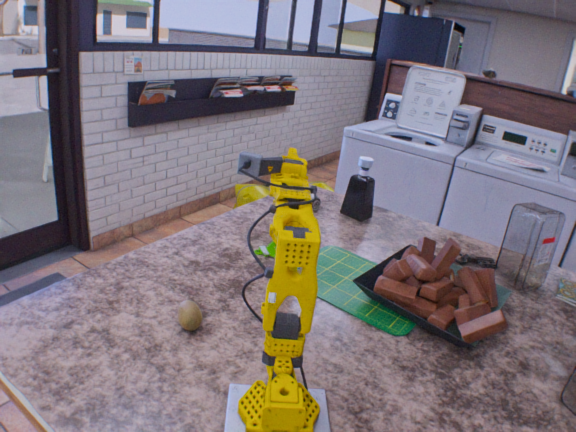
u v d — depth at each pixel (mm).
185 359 641
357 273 944
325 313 798
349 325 772
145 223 2882
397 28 5016
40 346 612
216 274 877
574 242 1918
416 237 1169
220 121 3228
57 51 2119
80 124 2257
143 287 800
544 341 779
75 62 2106
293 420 491
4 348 592
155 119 2592
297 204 594
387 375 661
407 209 2362
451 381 659
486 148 2440
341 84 4755
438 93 2608
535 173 2029
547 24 5495
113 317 706
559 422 584
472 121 2328
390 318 800
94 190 2452
